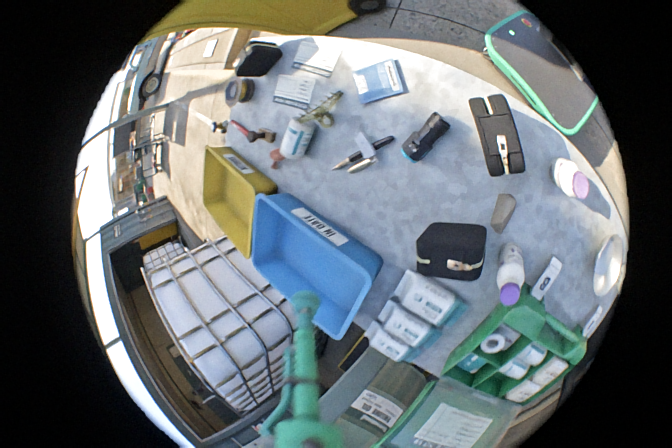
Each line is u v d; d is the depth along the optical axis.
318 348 1.987
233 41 1.345
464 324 0.417
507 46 0.456
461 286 0.401
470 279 0.289
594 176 0.180
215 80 1.877
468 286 0.392
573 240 0.242
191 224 3.369
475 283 0.382
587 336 0.203
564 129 0.455
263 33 1.335
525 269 0.317
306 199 0.549
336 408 0.617
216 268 1.403
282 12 0.732
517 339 0.330
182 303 1.075
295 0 0.653
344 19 0.929
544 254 0.288
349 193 0.477
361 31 0.980
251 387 1.181
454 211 0.371
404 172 0.400
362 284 0.531
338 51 0.377
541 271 0.297
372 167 0.431
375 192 0.444
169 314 1.000
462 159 0.336
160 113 3.730
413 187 0.399
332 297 0.603
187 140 2.654
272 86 0.500
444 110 0.323
